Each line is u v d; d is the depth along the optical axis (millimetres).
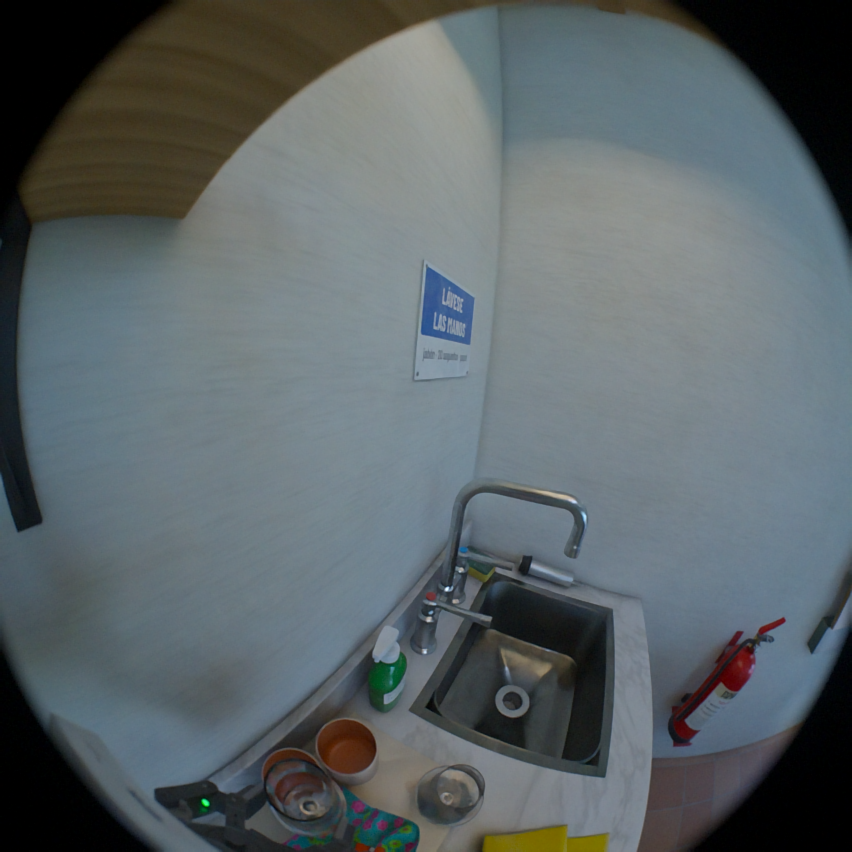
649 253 421
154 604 113
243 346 163
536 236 550
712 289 351
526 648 618
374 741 242
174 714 105
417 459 428
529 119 462
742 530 364
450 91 276
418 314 348
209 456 154
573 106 388
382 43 142
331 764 224
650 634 523
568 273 534
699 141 225
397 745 272
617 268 472
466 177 386
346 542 307
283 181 146
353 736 271
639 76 229
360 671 349
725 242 293
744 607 337
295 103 120
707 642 407
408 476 412
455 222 386
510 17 309
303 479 236
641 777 138
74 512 66
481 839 127
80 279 53
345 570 314
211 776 111
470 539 782
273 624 219
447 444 526
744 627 325
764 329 278
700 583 438
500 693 495
